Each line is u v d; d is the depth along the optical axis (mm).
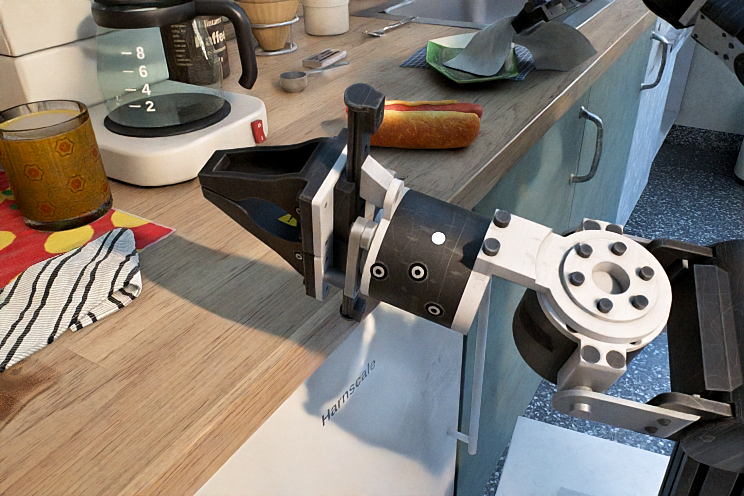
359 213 291
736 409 248
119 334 439
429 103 684
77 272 483
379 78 927
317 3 1120
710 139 2839
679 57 2731
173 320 451
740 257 282
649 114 1886
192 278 496
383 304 588
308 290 328
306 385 502
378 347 604
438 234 275
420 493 849
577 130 1096
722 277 283
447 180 632
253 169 307
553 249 268
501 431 1203
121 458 348
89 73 703
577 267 261
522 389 1274
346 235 296
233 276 497
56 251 535
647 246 301
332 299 467
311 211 268
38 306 460
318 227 275
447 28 1180
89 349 427
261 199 324
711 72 2711
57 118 559
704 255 291
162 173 615
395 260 276
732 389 253
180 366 410
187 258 521
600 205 1517
